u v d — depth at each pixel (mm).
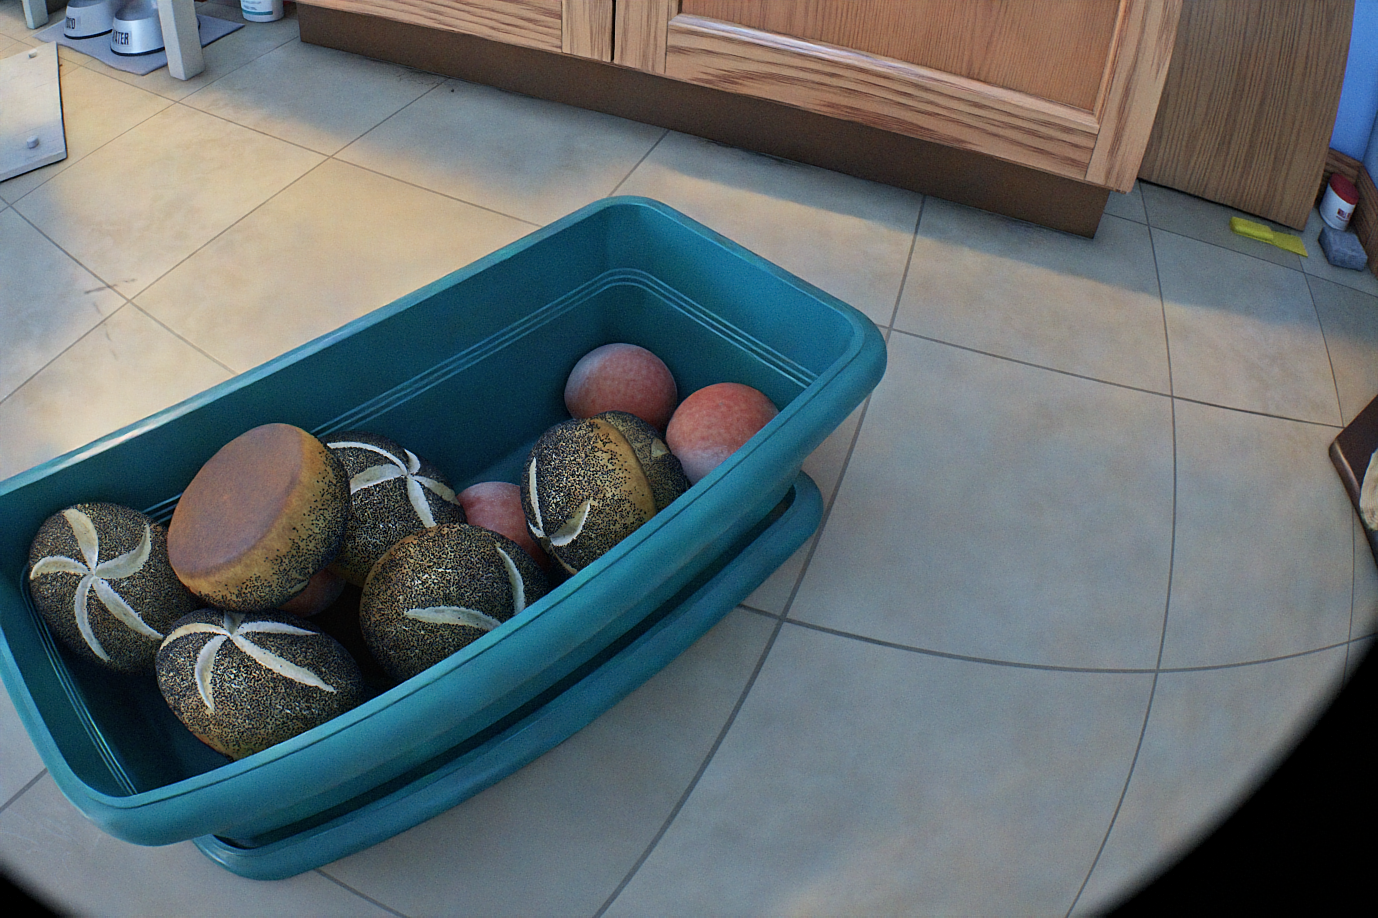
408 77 1073
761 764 319
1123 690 293
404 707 226
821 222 791
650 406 504
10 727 244
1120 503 445
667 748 335
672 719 354
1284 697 184
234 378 375
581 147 917
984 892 180
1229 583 332
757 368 483
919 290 694
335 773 199
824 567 447
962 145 702
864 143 844
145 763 234
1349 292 589
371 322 417
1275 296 620
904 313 667
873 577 435
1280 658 228
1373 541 250
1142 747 237
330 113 983
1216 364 552
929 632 388
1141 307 643
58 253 707
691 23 788
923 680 355
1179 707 252
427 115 980
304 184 841
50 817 187
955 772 284
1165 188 837
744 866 251
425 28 1058
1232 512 394
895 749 312
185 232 755
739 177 865
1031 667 341
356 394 423
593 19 833
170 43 1049
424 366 453
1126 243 739
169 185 831
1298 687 181
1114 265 707
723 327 499
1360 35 656
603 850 270
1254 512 382
